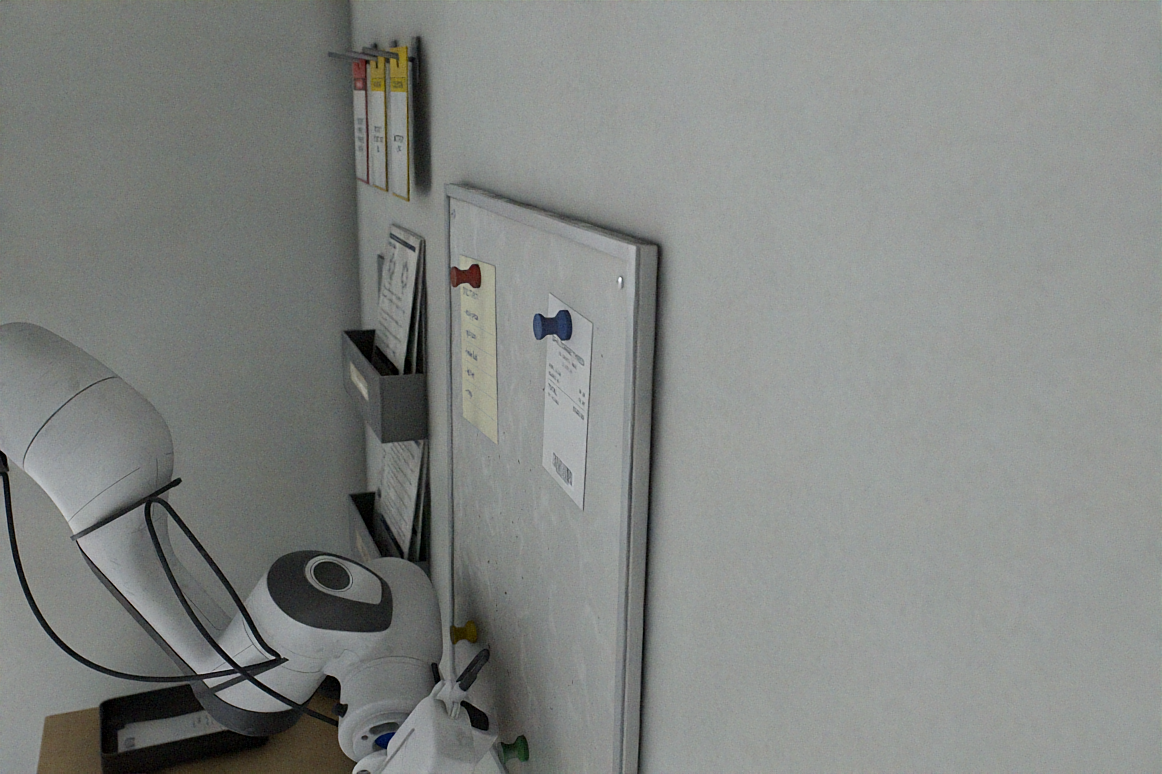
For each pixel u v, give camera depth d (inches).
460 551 40.81
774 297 19.79
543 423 30.72
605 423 26.40
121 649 59.40
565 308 28.28
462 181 38.59
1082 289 13.26
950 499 15.77
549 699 32.16
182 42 53.08
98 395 35.94
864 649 18.05
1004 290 14.46
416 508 48.28
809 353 18.87
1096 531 13.36
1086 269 13.18
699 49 21.70
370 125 53.10
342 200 57.79
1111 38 12.61
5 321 53.24
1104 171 12.83
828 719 19.24
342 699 35.38
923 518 16.37
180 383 57.03
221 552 60.12
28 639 57.43
